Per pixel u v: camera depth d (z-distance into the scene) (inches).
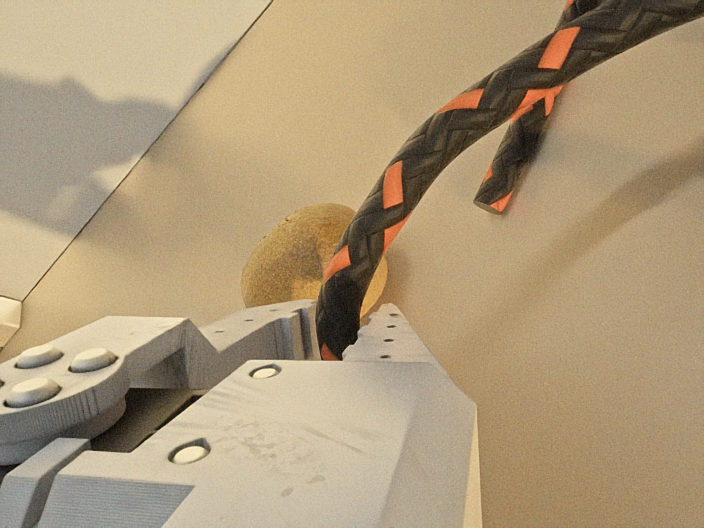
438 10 9.91
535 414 6.50
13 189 15.86
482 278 7.55
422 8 10.22
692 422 5.48
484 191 7.46
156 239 14.06
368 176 9.69
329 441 2.38
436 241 8.26
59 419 2.72
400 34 10.39
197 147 14.24
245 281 8.12
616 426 5.91
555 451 6.22
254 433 2.50
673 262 6.06
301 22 12.88
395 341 4.32
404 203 4.93
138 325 3.73
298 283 7.58
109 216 16.47
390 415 2.55
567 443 6.17
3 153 15.01
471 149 8.40
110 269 15.24
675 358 5.75
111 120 15.23
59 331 16.12
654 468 5.56
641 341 6.02
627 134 6.88
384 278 8.02
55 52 13.57
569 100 7.57
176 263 13.02
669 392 5.69
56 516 2.24
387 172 4.96
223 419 2.66
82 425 2.84
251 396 2.87
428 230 8.43
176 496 2.17
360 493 2.02
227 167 12.93
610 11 4.44
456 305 7.68
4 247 17.18
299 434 2.46
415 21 10.23
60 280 17.33
